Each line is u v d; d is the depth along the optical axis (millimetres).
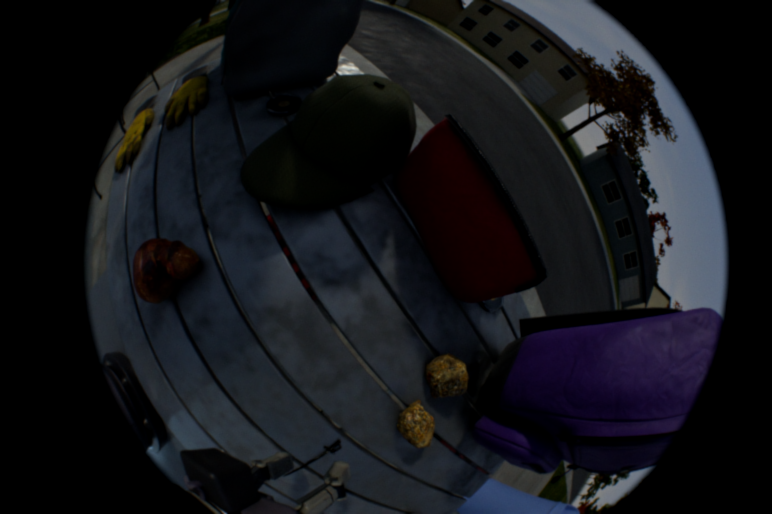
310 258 179
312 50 148
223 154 145
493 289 192
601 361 99
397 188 240
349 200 208
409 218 245
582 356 120
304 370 151
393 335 200
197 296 114
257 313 144
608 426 54
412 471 160
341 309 182
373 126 156
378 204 229
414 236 243
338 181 187
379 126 159
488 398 195
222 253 136
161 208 95
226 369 113
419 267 235
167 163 97
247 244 151
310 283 175
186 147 114
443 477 172
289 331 154
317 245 185
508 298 304
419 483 156
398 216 238
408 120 175
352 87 135
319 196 178
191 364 93
